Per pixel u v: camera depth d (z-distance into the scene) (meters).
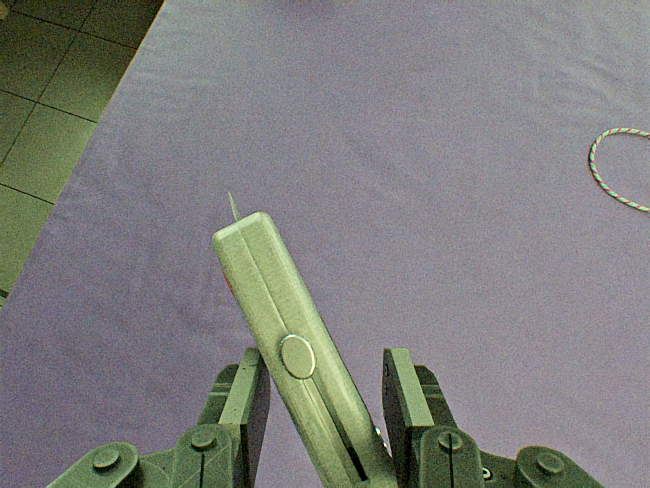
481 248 0.371
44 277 0.367
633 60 0.415
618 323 0.354
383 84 0.409
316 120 0.401
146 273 0.367
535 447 0.084
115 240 0.374
